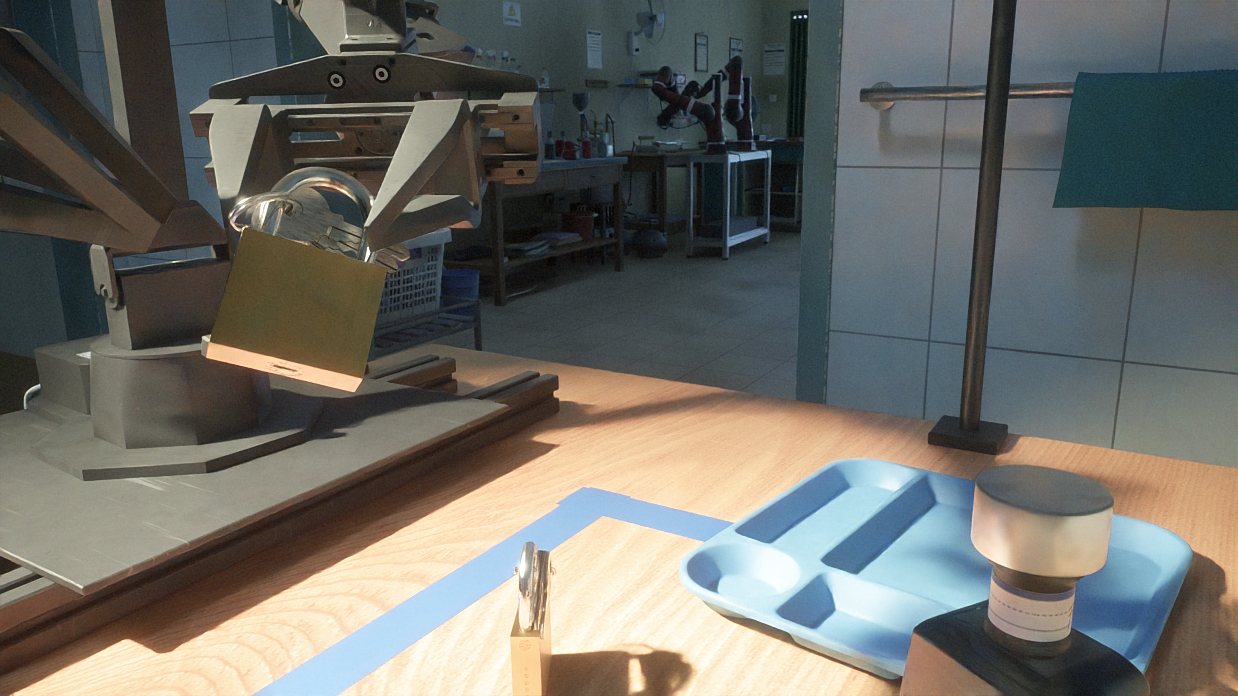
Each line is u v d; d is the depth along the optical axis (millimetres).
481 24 5953
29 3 2129
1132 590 568
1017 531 275
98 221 259
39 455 693
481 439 834
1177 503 700
